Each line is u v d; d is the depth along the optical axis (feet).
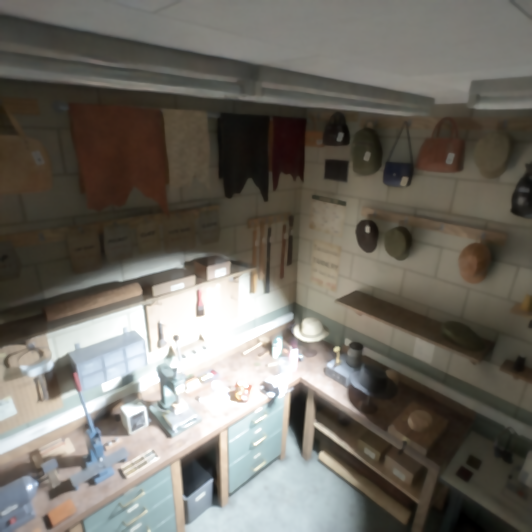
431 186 7.656
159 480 7.127
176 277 7.635
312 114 9.382
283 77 3.752
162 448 7.179
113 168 6.270
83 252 6.558
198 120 7.125
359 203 9.066
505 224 6.818
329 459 10.037
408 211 8.166
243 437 8.673
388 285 9.007
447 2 1.712
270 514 8.859
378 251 8.988
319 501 9.205
